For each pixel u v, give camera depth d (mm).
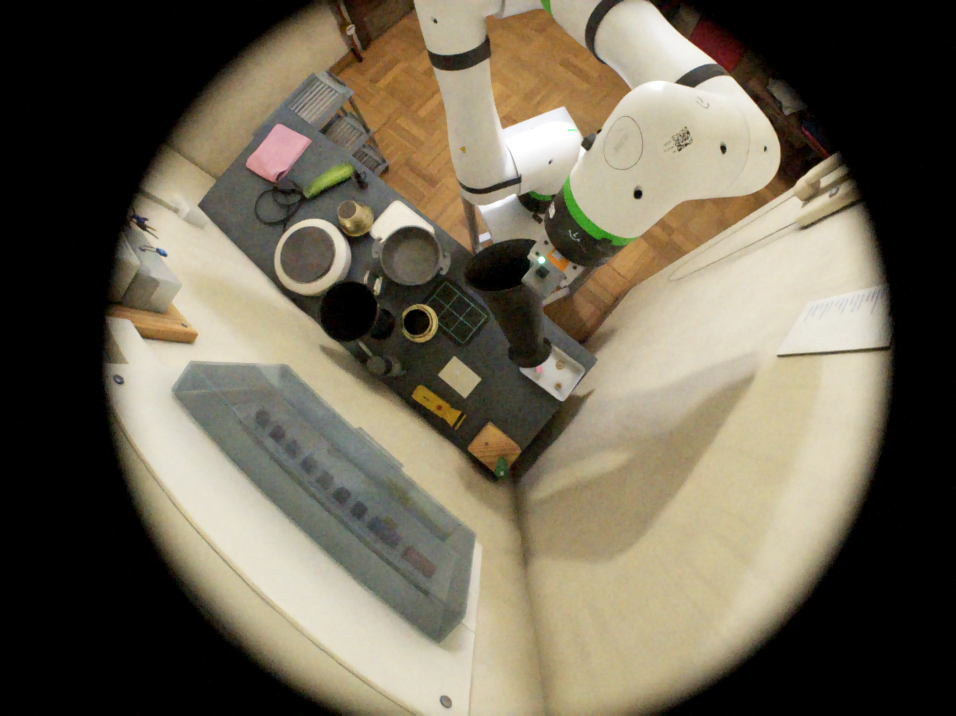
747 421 375
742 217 1899
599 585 389
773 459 304
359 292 789
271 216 977
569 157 782
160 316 360
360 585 204
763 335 462
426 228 971
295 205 979
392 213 973
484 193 787
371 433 608
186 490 163
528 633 407
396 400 897
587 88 1944
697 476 386
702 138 248
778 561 226
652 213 313
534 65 1953
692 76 318
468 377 950
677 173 266
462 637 225
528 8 462
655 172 270
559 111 1027
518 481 1016
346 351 942
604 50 396
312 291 905
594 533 484
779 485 277
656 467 474
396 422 753
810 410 301
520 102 1938
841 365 297
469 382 949
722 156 270
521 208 1008
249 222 977
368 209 939
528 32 1969
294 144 984
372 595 204
